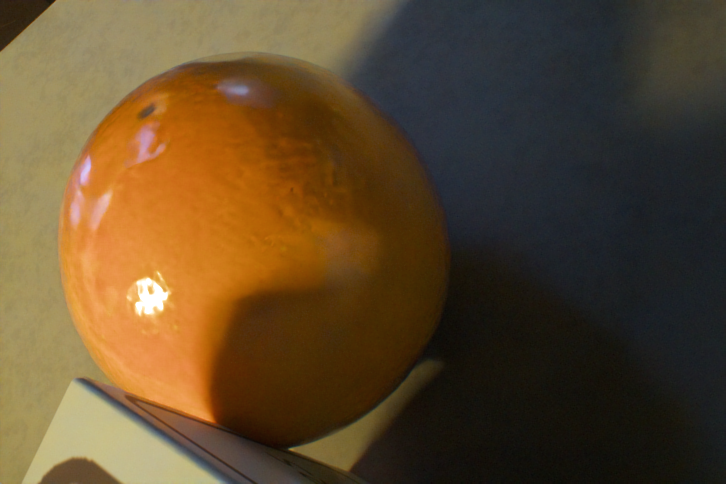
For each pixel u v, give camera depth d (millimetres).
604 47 180
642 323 155
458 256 183
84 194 152
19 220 297
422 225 143
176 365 141
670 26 172
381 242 136
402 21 218
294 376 138
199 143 139
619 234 163
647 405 149
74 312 158
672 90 167
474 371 171
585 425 154
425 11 214
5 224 301
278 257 132
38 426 250
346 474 170
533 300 169
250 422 145
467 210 186
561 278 167
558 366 161
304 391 140
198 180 136
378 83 216
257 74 148
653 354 151
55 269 273
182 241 135
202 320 135
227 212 134
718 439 140
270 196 133
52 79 318
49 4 790
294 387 139
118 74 291
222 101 143
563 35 187
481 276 178
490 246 179
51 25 333
